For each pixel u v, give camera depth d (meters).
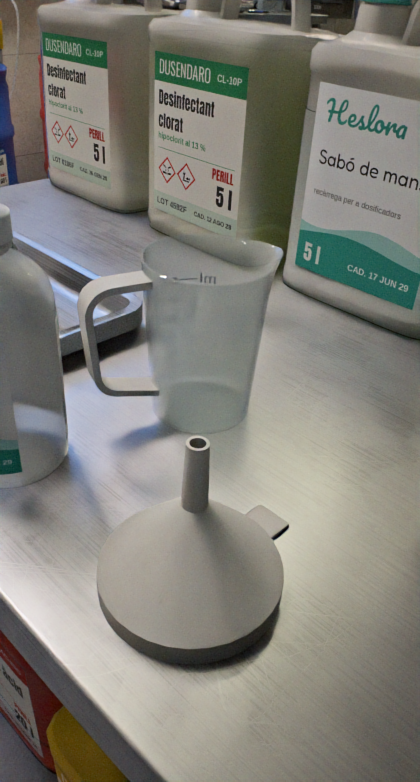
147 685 0.295
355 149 0.557
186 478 0.300
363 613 0.336
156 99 0.704
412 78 0.498
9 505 0.385
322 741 0.278
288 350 0.564
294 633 0.323
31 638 0.317
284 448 0.447
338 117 0.557
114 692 0.291
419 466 0.440
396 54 0.505
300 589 0.346
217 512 0.317
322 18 3.001
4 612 0.335
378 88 0.523
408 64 0.497
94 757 0.715
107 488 0.402
